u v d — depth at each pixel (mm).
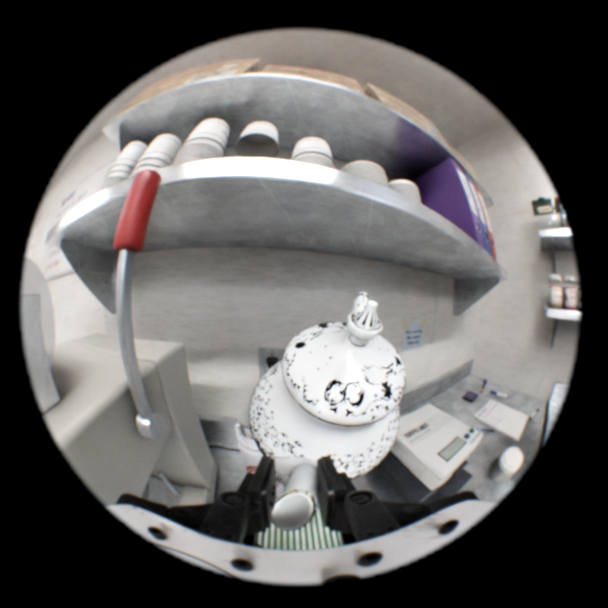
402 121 204
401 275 514
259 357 422
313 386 95
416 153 310
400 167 406
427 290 551
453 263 365
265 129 210
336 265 458
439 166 292
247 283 410
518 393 275
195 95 114
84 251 156
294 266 433
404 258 416
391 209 182
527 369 276
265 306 423
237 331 411
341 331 129
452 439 198
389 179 492
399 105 197
